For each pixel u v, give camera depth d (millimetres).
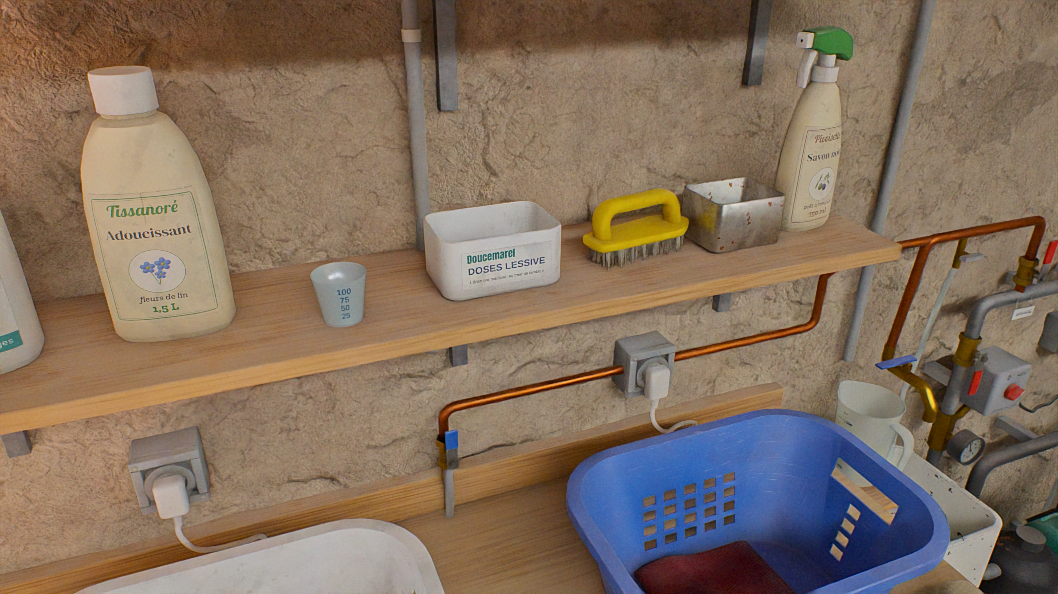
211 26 821
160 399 716
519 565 1102
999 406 1514
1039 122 1400
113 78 672
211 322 789
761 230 1004
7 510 960
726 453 1090
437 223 924
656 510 1066
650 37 1029
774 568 1094
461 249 836
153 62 814
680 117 1100
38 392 697
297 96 883
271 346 774
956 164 1365
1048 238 1557
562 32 982
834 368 1476
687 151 1123
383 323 820
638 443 1041
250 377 742
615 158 1083
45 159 816
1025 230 1521
